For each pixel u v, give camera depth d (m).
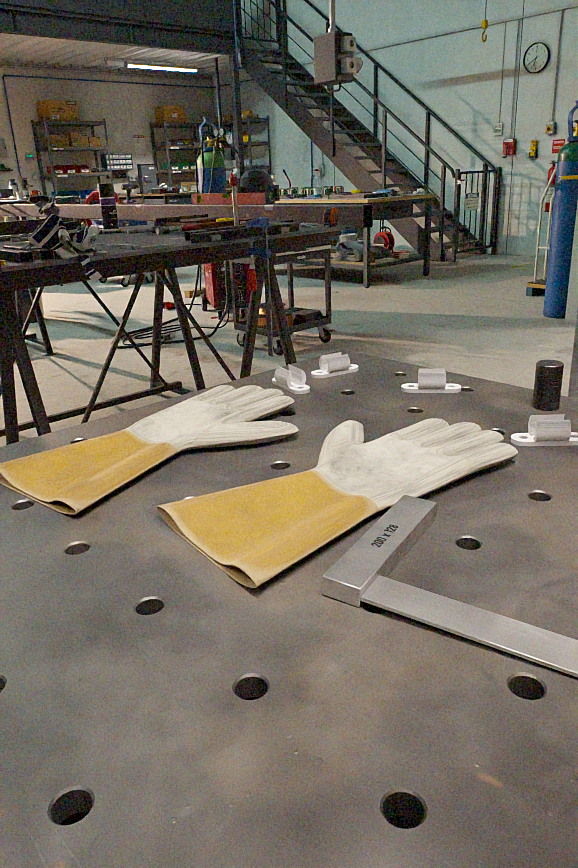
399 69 9.149
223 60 10.495
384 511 0.521
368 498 0.513
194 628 0.395
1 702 0.345
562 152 4.681
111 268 2.255
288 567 0.439
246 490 0.534
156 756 0.309
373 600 0.400
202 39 9.607
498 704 0.330
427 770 0.295
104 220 2.941
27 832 0.275
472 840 0.264
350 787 0.289
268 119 11.222
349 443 0.602
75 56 9.515
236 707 0.335
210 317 5.632
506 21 7.905
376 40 9.293
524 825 0.269
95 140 10.490
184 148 11.463
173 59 10.113
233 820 0.276
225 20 9.715
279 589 0.429
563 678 0.344
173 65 10.070
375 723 0.321
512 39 7.927
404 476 0.538
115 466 0.595
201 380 3.305
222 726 0.324
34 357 4.575
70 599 0.428
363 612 0.403
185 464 0.623
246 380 0.871
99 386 2.341
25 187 10.214
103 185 2.886
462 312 5.392
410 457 0.571
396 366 0.904
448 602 0.397
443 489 0.552
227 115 11.374
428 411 0.731
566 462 0.592
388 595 0.405
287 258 4.192
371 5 9.204
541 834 0.265
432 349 4.330
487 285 6.560
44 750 0.314
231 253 2.575
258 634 0.388
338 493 0.537
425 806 0.279
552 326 4.798
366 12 9.292
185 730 0.322
